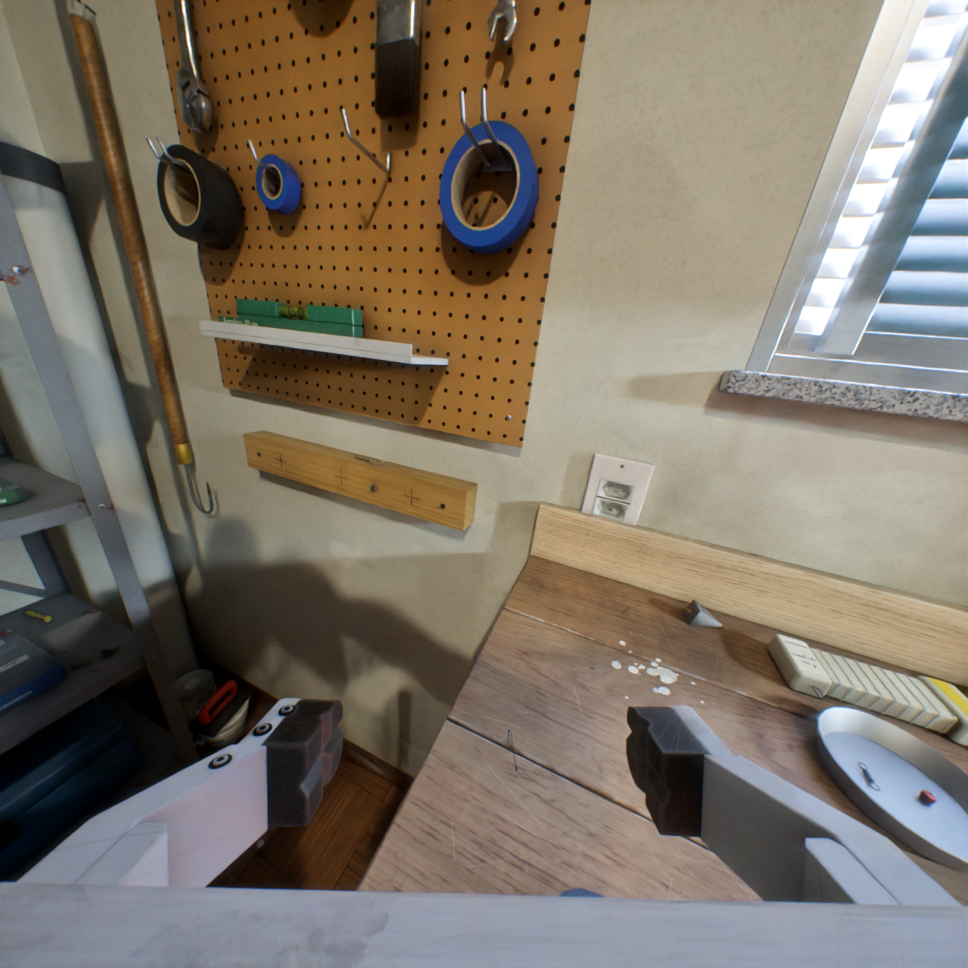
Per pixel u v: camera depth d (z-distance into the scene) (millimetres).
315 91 445
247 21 449
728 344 385
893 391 323
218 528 904
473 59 373
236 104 491
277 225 528
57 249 676
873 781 273
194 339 710
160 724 1052
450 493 538
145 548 930
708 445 423
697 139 343
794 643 383
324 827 873
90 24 547
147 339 767
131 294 740
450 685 751
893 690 340
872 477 374
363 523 694
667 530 473
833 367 370
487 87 376
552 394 474
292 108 463
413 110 388
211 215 503
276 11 432
